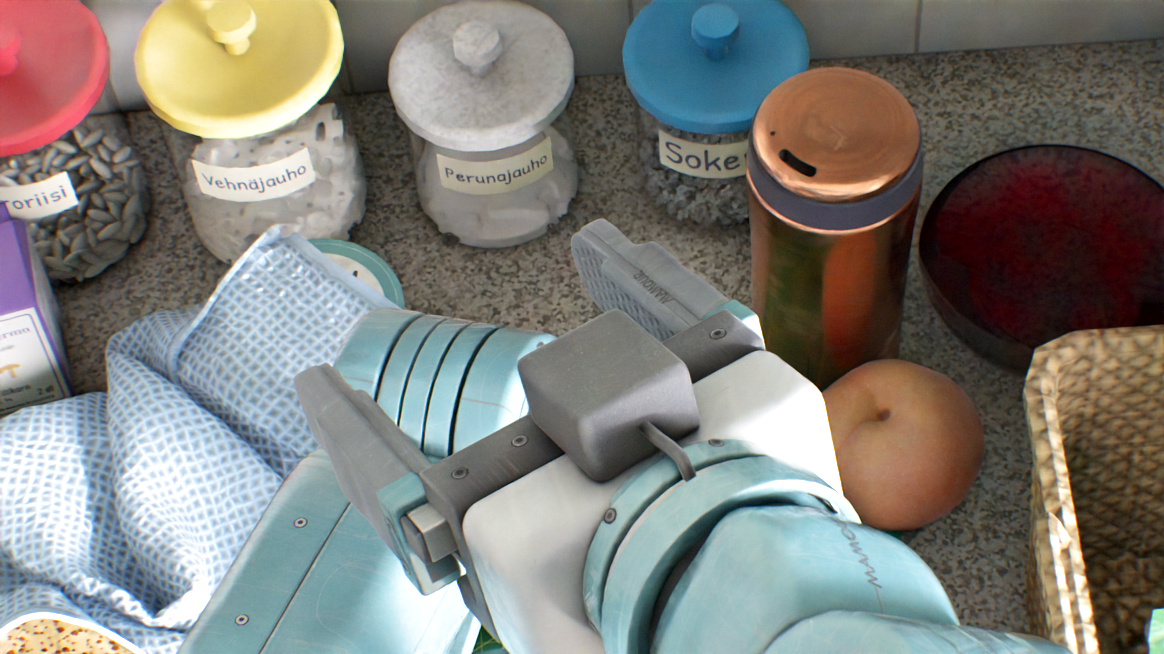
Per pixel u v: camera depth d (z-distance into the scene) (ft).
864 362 3.474
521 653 1.885
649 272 2.131
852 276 3.258
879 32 3.918
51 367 3.553
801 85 3.197
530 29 3.634
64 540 3.299
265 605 2.198
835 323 3.361
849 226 3.151
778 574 1.667
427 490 1.916
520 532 1.822
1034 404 2.929
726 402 1.899
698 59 3.585
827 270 3.241
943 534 3.454
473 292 3.736
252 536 2.279
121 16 3.766
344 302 3.466
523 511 1.842
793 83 3.203
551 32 3.622
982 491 3.492
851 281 3.269
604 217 3.808
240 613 2.193
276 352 3.419
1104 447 3.147
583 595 1.841
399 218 3.825
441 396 2.412
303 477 2.338
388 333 2.470
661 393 1.837
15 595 3.204
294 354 3.416
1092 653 2.733
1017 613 3.375
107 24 3.780
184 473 3.402
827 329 3.376
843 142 3.134
